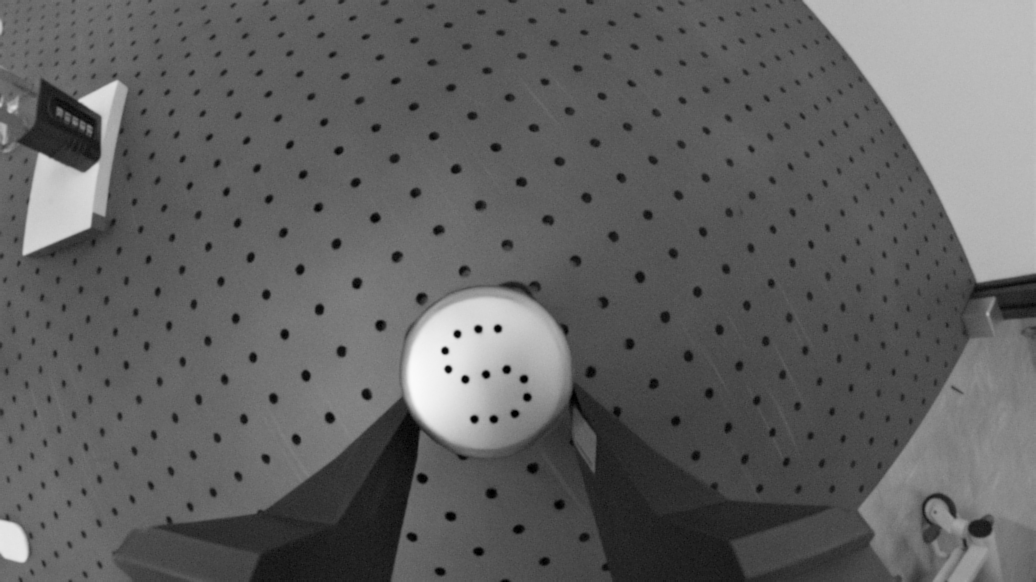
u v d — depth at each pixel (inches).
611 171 8.02
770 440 7.50
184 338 6.89
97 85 7.50
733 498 7.27
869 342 8.03
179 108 7.58
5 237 6.61
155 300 6.92
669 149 8.21
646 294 7.72
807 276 8.10
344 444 6.92
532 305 3.37
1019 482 40.09
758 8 9.36
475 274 7.54
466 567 6.75
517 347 3.28
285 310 7.17
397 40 8.17
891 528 37.15
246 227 7.32
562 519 7.02
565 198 7.86
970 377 41.60
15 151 6.97
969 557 27.14
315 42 8.05
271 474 6.69
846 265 8.26
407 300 7.38
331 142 7.70
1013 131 5.82
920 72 7.57
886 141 9.11
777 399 7.64
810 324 7.94
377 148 7.74
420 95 7.98
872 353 8.00
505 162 7.88
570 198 7.87
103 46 7.70
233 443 6.70
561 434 7.25
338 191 7.57
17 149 6.99
